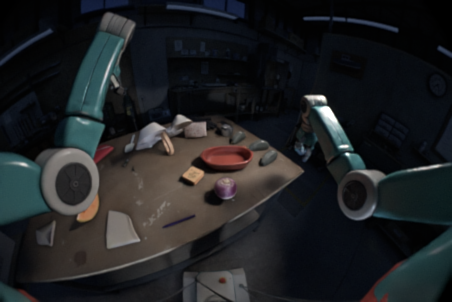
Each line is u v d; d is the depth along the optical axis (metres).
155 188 0.472
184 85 2.336
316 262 0.776
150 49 1.650
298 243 0.952
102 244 0.265
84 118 0.122
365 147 1.038
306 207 1.264
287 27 2.566
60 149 0.089
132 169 0.539
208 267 0.827
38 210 0.052
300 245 0.933
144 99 2.146
